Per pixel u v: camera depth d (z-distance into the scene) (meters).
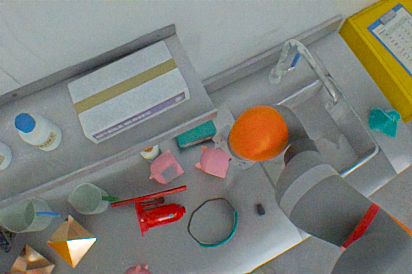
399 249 0.459
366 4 1.402
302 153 0.679
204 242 0.939
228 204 1.011
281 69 1.173
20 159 0.637
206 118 0.711
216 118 1.174
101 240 0.930
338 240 0.565
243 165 0.925
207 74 1.133
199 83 0.752
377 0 1.441
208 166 1.013
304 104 1.389
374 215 0.552
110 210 0.985
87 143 0.667
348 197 0.580
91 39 0.690
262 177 1.062
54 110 0.703
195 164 1.083
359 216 0.556
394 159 1.087
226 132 0.928
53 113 0.699
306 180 0.610
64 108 0.707
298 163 0.647
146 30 0.762
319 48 1.336
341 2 1.228
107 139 0.674
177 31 0.830
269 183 1.051
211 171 1.015
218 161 1.012
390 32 1.352
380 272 0.420
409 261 0.442
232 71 1.170
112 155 0.656
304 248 1.633
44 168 0.631
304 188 0.600
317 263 1.584
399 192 1.789
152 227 0.923
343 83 1.253
